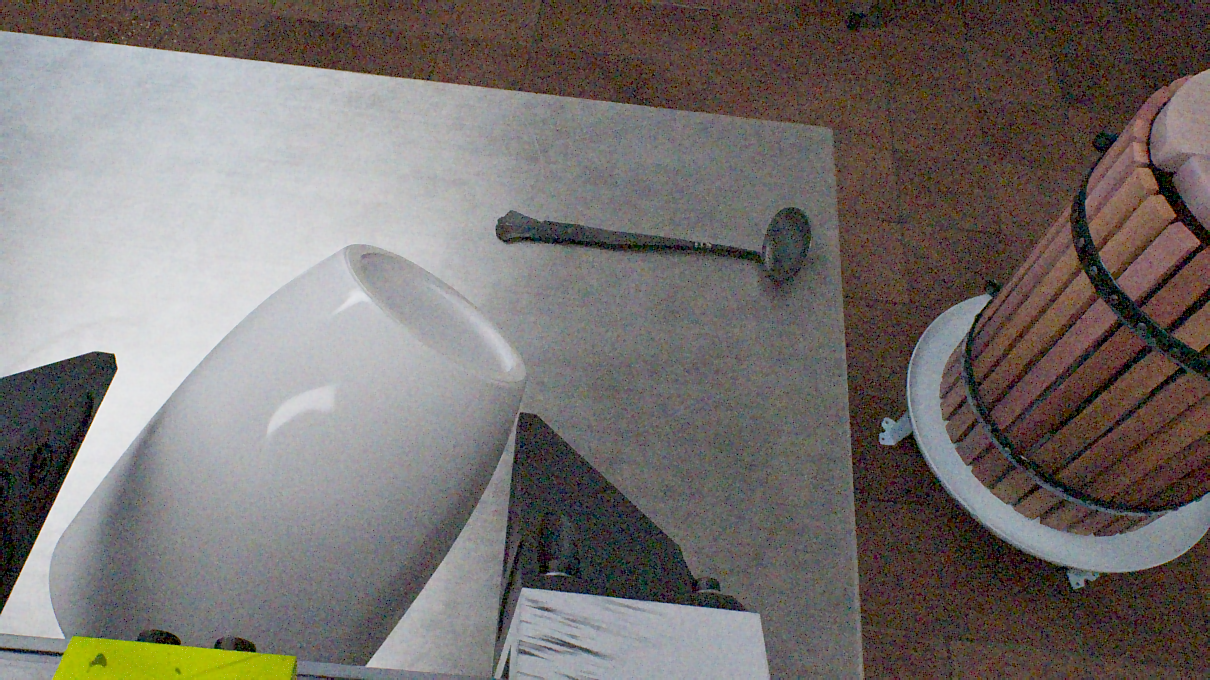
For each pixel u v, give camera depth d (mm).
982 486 1173
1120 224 854
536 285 443
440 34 1910
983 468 1156
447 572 360
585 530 163
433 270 445
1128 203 833
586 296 441
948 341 1301
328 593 185
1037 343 992
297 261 443
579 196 478
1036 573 1304
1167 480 982
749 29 1977
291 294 190
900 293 1582
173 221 453
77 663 107
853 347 1511
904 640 1238
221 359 189
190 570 179
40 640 133
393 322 180
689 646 140
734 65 1905
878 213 1688
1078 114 1879
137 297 426
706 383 417
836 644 353
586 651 136
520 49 1896
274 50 1850
